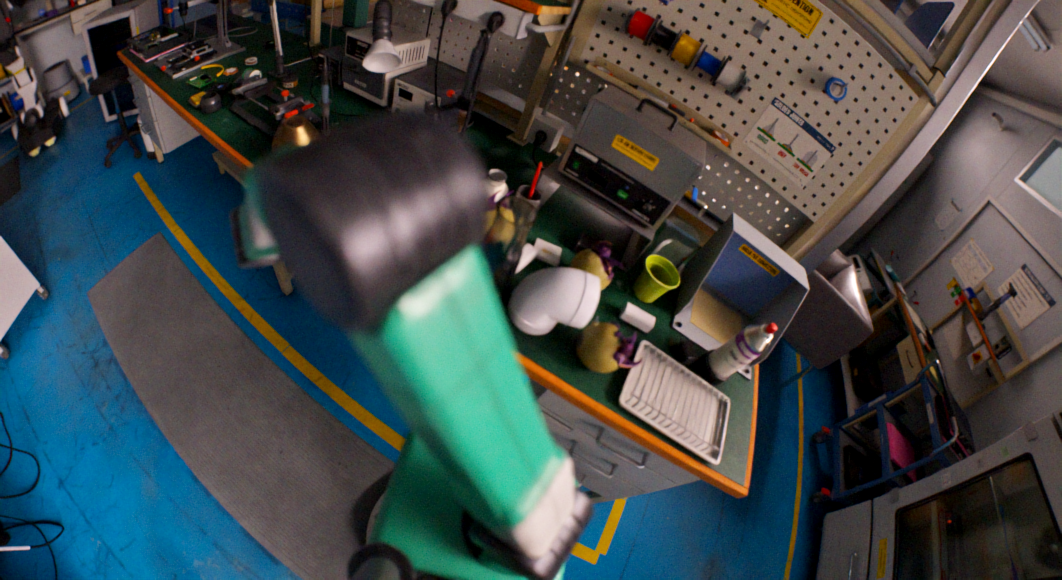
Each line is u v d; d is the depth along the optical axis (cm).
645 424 61.2
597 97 66.2
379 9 70.2
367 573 23.7
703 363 72.2
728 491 58.5
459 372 19.4
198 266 125.3
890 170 58.4
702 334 79.6
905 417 152.1
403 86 88.3
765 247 73.7
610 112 65.5
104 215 115.3
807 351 165.5
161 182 141.3
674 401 65.8
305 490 94.3
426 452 48.4
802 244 83.1
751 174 85.0
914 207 217.0
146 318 102.3
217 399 99.5
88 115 144.8
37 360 63.4
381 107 98.6
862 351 191.1
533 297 61.0
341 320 16.5
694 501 130.2
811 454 163.1
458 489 26.9
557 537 32.4
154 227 125.8
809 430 174.5
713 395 69.5
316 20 110.7
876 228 271.3
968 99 142.3
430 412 19.2
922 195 207.6
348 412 115.7
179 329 106.9
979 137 130.4
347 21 120.3
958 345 124.4
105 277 100.6
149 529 61.5
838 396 204.0
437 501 44.5
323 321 133.1
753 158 77.8
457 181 16.7
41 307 74.3
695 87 74.8
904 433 125.3
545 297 59.9
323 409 112.8
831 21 47.6
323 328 131.3
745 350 62.8
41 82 113.3
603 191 77.2
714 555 115.4
